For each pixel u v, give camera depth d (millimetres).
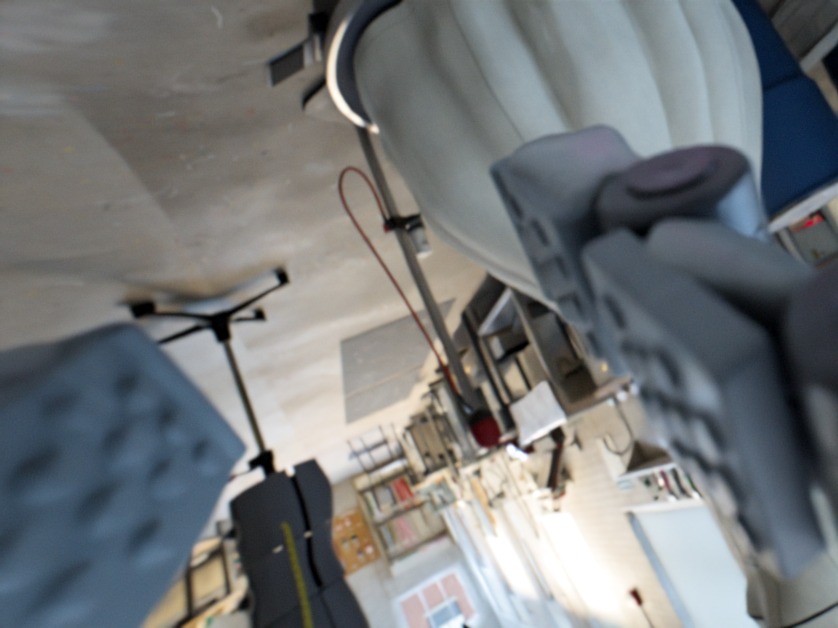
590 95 1035
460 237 1150
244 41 1183
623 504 4778
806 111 1825
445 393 5744
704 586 4268
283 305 2494
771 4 2300
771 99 1810
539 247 60
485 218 1089
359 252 2441
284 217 1882
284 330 2758
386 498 7140
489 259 1247
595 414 4677
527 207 60
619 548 5152
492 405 6826
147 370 54
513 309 3867
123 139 1264
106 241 1550
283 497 1926
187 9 1056
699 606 4441
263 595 1893
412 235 1482
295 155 1631
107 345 53
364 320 3262
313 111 1485
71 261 1577
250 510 1919
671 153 56
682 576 4492
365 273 2674
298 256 2176
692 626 4690
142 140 1285
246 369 2962
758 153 1337
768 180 1793
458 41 1019
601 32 1054
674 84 1112
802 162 1775
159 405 54
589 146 64
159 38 1085
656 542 4652
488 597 11804
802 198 1748
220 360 2673
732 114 1206
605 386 3036
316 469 2039
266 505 1911
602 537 5387
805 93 1853
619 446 4510
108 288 1750
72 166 1288
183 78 1185
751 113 1324
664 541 4536
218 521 7630
